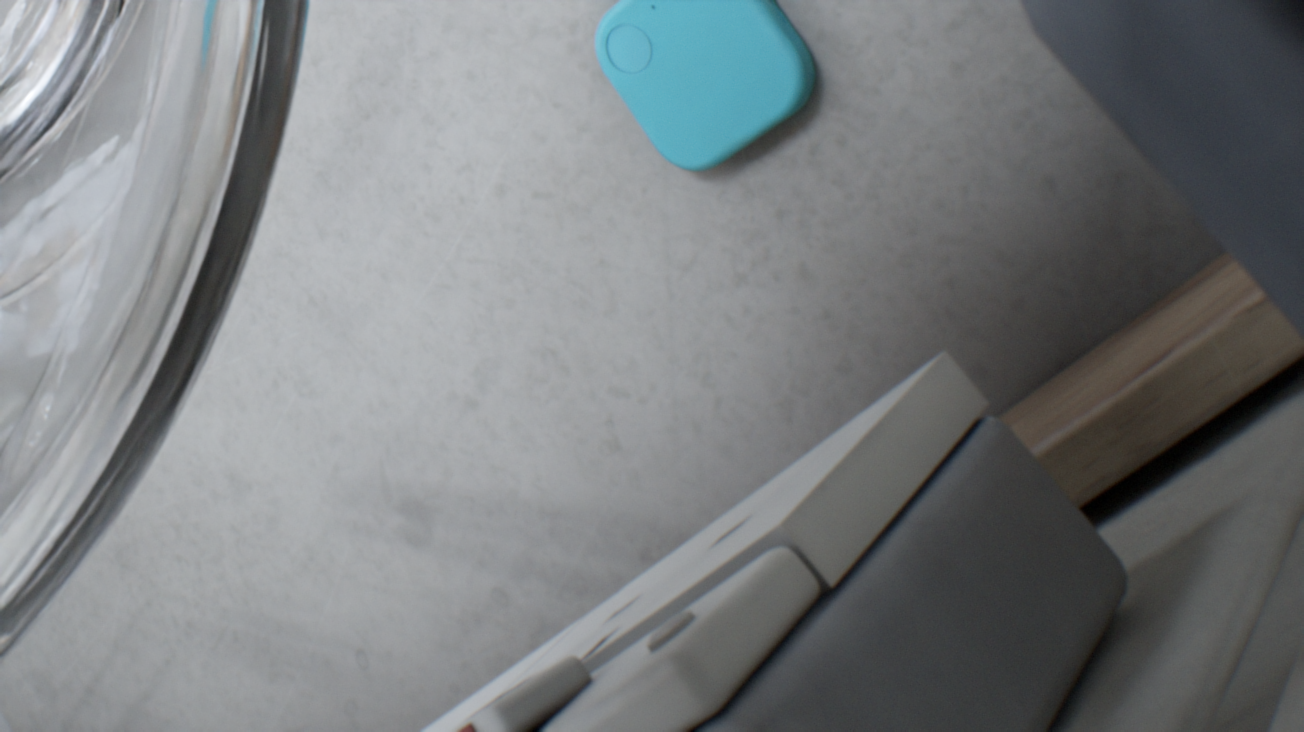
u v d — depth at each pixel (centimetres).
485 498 44.6
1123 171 34.2
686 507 41.3
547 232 42.1
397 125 44.0
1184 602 22.9
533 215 42.2
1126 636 23.5
